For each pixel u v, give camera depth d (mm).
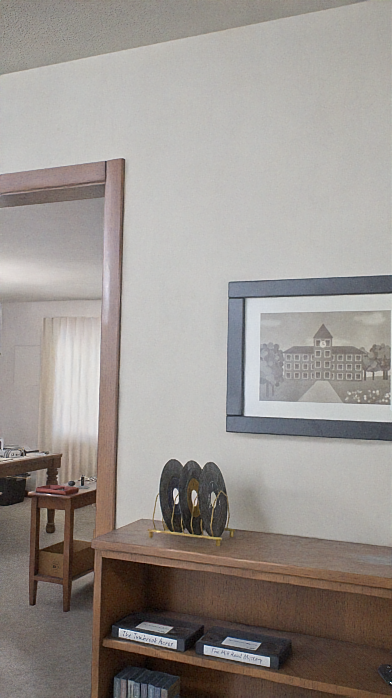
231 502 1632
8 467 5587
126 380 1768
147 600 1682
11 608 4180
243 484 1623
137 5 1610
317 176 1595
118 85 1832
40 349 8043
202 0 1583
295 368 1567
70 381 7746
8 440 8151
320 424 1522
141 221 1778
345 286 1517
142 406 1744
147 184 1777
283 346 1581
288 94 1636
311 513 1553
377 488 1498
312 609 1517
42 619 4001
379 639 1456
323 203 1585
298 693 1519
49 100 1921
